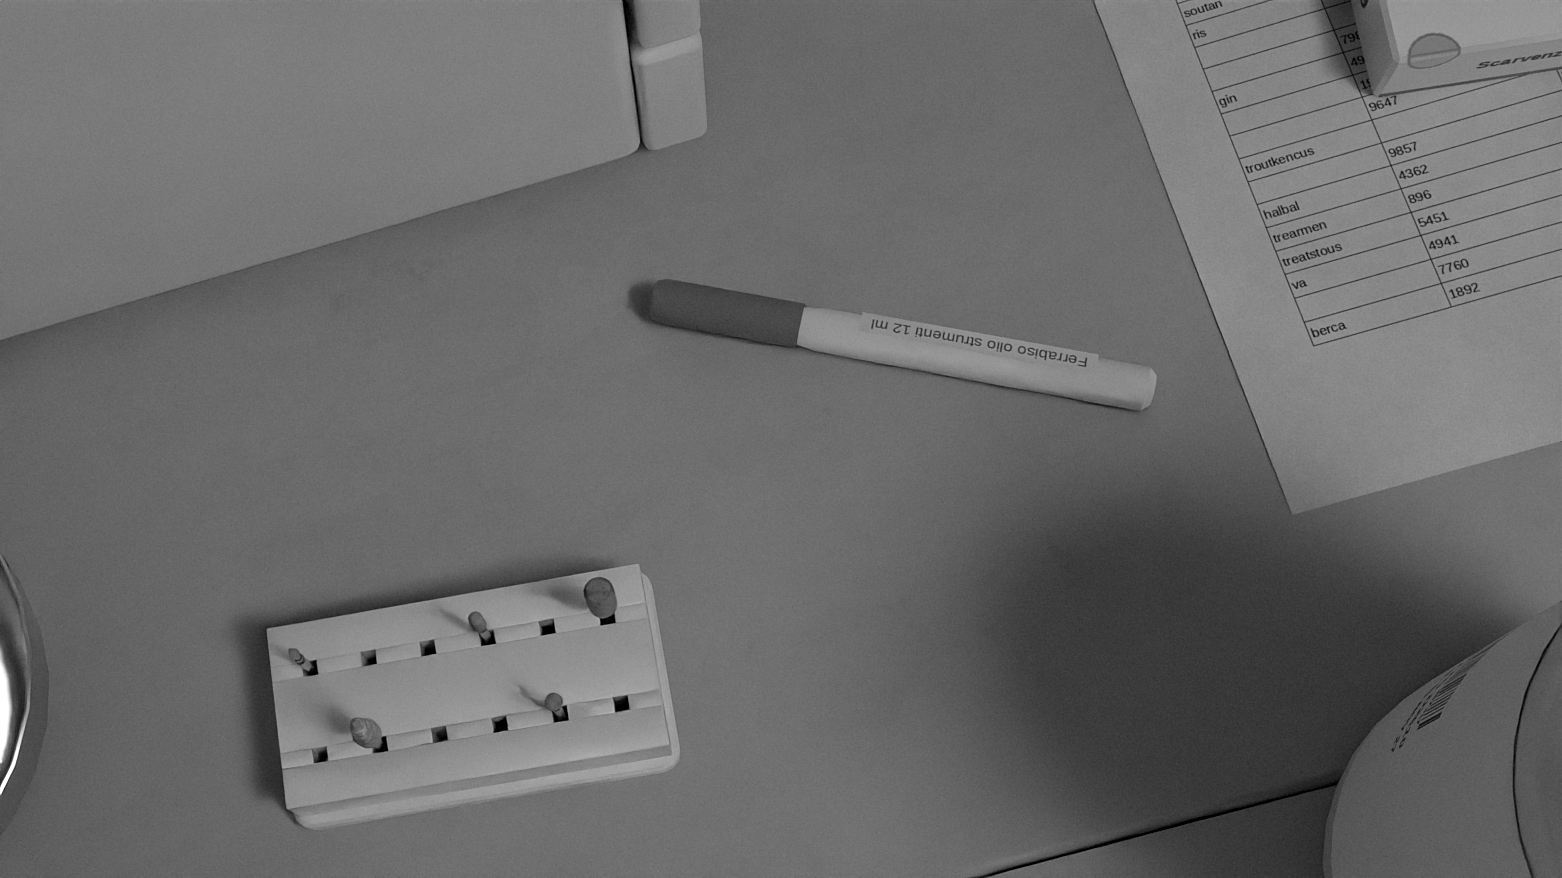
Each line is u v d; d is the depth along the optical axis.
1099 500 0.506
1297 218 0.518
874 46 0.547
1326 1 0.533
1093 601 0.499
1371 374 0.505
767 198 0.540
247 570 0.531
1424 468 0.497
